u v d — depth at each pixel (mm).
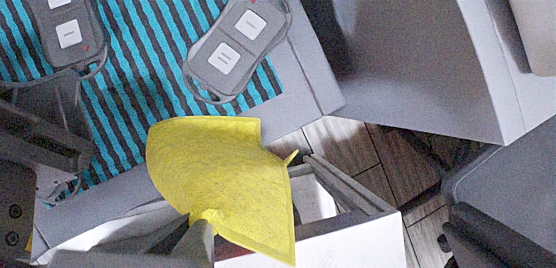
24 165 159
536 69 174
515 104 190
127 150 302
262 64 310
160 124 296
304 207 767
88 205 303
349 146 922
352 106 474
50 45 260
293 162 904
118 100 295
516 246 315
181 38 296
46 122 170
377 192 953
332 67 477
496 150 487
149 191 310
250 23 284
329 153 916
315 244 390
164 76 298
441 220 1000
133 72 294
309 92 321
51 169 172
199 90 305
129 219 711
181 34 296
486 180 482
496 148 488
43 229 298
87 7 262
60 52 262
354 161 930
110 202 306
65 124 191
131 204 309
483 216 390
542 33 159
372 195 482
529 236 500
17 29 272
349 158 927
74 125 216
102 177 301
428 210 988
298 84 319
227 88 288
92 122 293
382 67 321
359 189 522
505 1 181
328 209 777
